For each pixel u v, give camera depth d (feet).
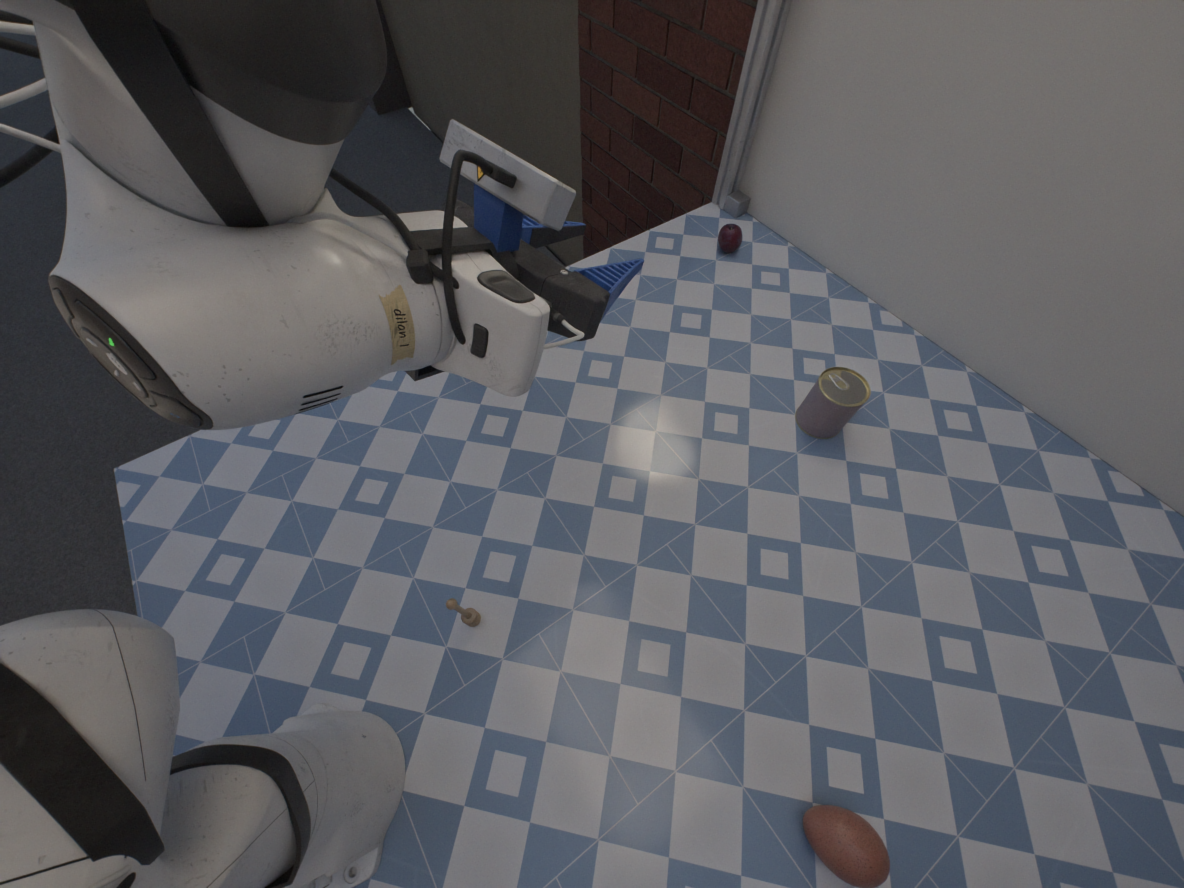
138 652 0.848
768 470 2.296
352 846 1.403
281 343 0.630
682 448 2.365
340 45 0.508
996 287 2.325
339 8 0.494
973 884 1.508
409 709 1.776
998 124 2.020
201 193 0.608
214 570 2.059
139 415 5.518
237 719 1.763
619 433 2.415
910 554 2.073
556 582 2.020
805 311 2.865
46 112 9.427
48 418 5.505
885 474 2.280
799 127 2.757
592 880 1.520
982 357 2.541
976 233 2.283
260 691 1.811
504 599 1.985
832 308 2.877
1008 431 2.403
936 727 1.733
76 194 0.582
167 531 2.155
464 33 6.032
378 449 2.376
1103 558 2.057
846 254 2.906
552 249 7.074
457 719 1.758
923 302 2.659
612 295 1.147
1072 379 2.251
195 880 0.847
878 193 2.571
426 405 2.517
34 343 6.132
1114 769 1.663
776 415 2.466
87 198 0.583
